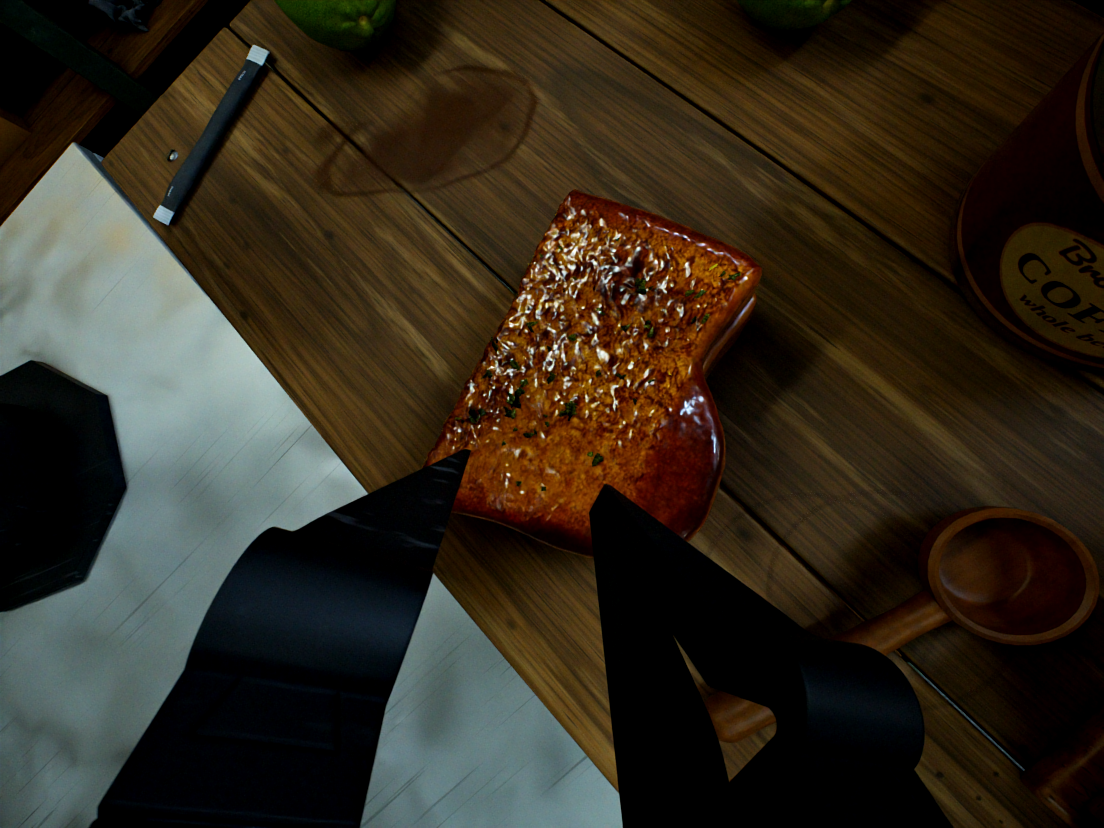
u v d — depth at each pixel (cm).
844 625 18.2
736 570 19.3
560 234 17.2
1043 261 14.5
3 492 37.4
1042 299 15.4
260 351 25.8
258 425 38.9
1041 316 15.9
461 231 23.9
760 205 20.8
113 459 41.2
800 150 20.8
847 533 18.6
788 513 19.2
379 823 32.8
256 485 38.3
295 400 25.0
